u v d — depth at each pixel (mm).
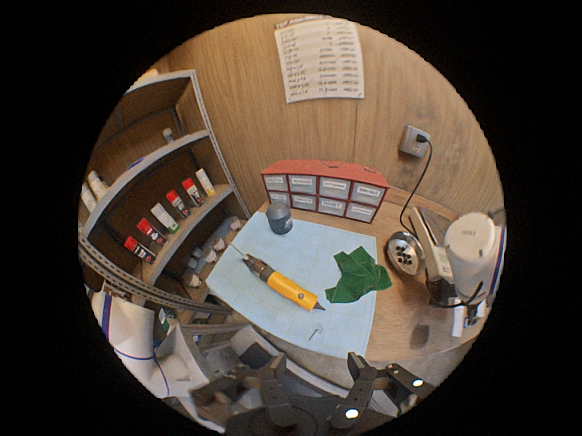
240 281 267
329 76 145
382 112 175
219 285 260
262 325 188
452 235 60
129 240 171
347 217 364
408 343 85
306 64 122
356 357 51
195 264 726
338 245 303
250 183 716
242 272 285
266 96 261
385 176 345
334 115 263
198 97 209
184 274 697
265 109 312
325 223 367
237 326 571
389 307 163
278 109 303
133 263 278
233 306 219
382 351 101
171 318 373
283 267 283
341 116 256
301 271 270
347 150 350
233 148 525
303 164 370
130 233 265
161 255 334
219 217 1079
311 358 562
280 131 385
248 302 228
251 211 993
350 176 267
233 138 469
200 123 402
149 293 229
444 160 127
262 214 445
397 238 262
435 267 139
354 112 225
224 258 323
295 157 467
